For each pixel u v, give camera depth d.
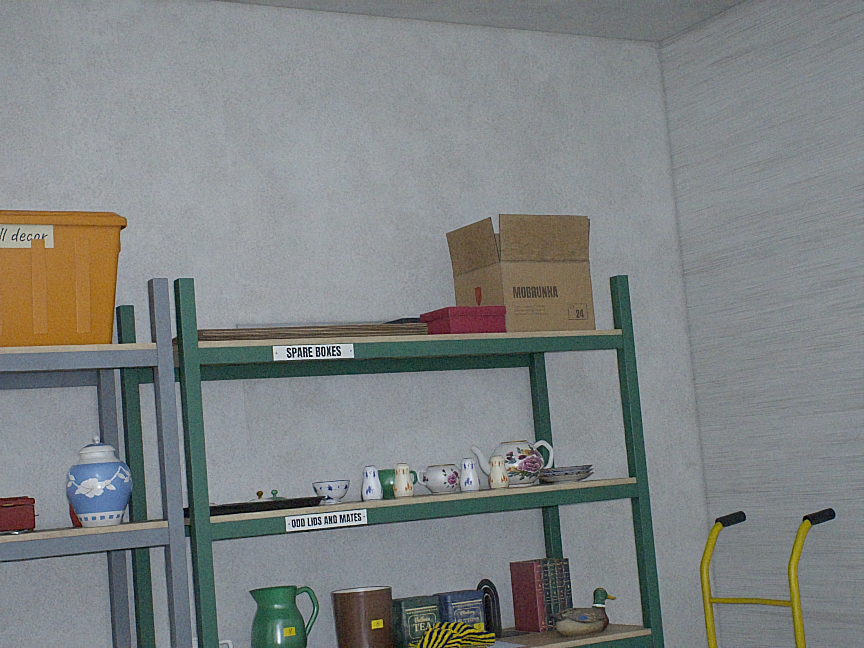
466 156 4.154
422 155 4.082
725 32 4.295
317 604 3.601
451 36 4.182
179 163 3.722
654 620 3.708
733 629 4.322
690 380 4.448
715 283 4.357
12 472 3.415
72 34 3.627
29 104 3.550
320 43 3.969
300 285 3.844
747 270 4.236
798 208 4.053
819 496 4.008
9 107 3.525
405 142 4.060
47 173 3.549
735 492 4.301
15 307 3.087
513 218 3.770
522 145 4.255
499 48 4.260
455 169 4.130
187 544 3.600
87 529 3.034
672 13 4.275
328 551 3.784
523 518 4.089
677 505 4.361
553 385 4.198
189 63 3.771
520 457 3.876
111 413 3.512
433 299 4.038
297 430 3.786
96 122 3.627
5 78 3.529
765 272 4.172
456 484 3.798
